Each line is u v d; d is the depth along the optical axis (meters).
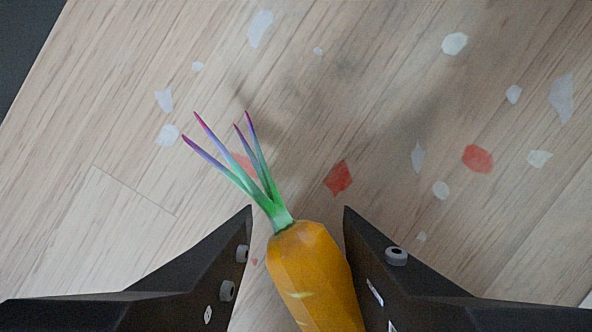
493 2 0.121
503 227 0.131
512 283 0.134
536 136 0.126
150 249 0.134
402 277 0.076
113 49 0.125
